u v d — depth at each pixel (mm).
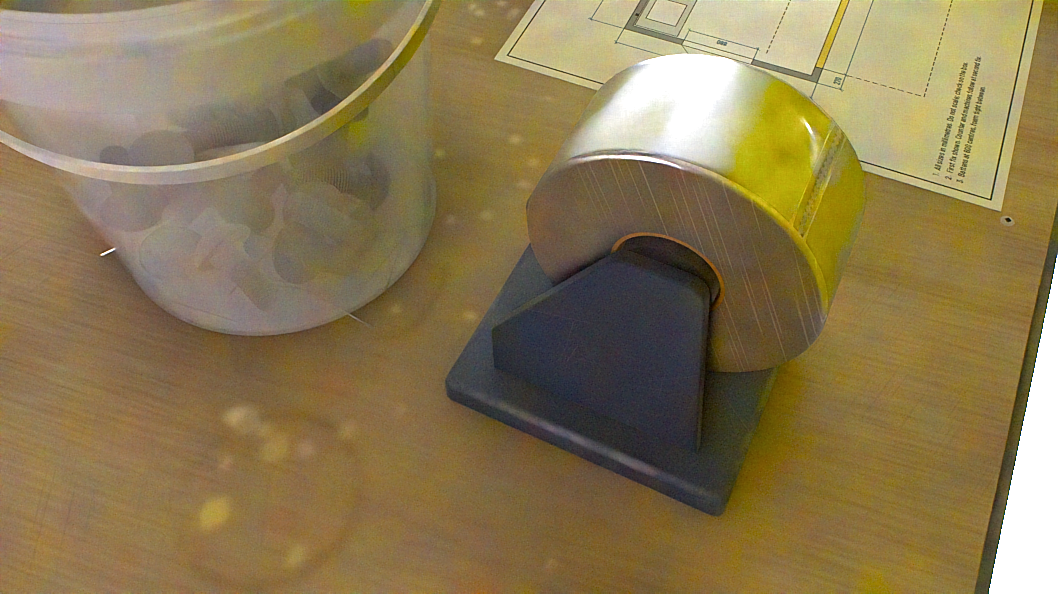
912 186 489
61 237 473
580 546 378
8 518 387
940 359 428
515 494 391
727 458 381
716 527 382
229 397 419
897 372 424
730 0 578
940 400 416
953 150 503
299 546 379
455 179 494
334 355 431
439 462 400
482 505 389
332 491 393
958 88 531
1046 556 679
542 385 397
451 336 437
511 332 373
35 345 436
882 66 542
